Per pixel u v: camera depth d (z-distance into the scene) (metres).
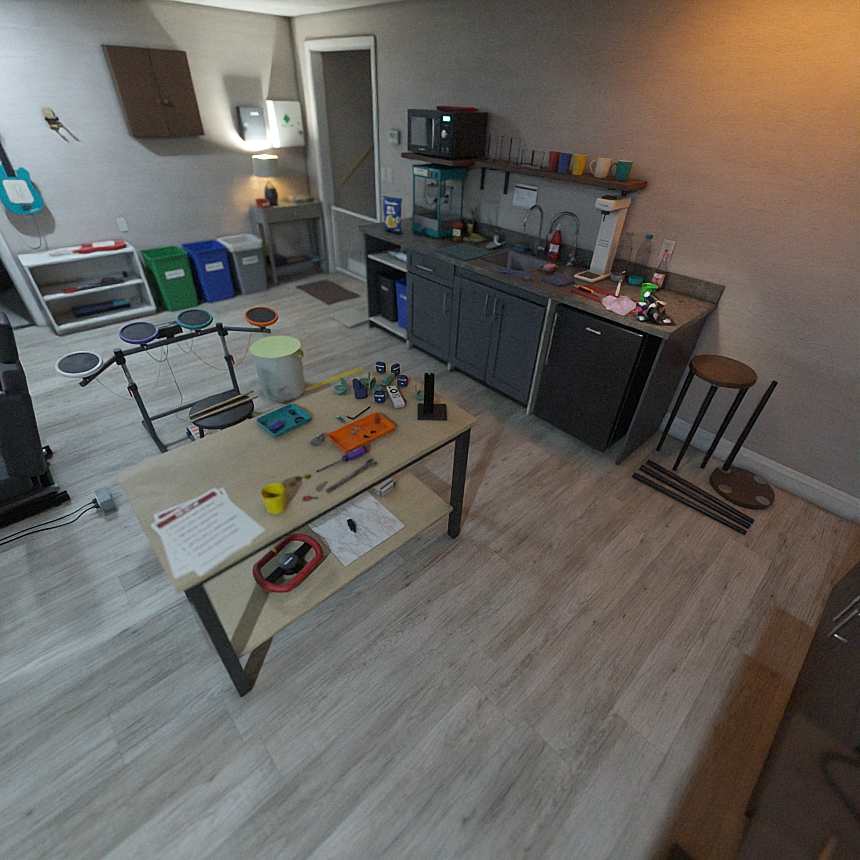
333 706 1.637
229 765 1.485
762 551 2.274
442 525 2.340
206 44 3.918
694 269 2.558
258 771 1.475
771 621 1.966
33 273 3.828
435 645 1.831
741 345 2.533
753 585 2.111
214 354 3.738
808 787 0.882
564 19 2.548
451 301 3.267
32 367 3.473
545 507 2.468
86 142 3.688
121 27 3.523
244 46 4.106
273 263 4.937
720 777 1.504
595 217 2.856
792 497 2.596
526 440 2.944
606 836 1.373
